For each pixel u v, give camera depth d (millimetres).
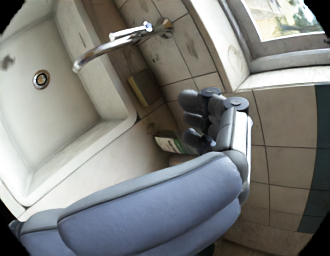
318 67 239
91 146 416
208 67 374
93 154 419
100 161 436
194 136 144
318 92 205
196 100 99
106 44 291
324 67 222
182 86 471
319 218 289
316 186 281
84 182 405
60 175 360
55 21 513
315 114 229
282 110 291
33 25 448
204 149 140
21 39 425
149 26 291
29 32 444
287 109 280
